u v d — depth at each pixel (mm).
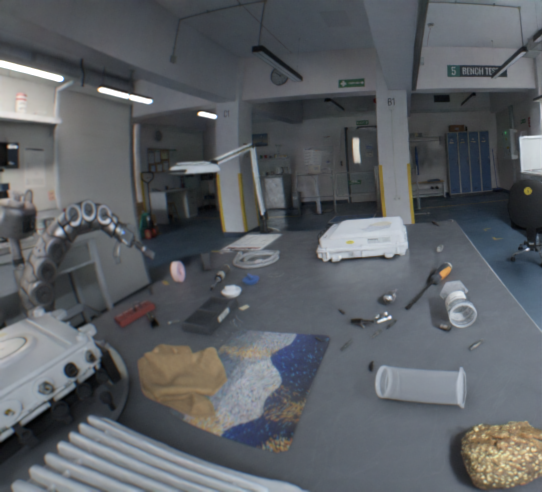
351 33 3978
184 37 2376
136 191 3624
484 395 364
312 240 1228
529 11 3807
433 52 4958
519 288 2414
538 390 366
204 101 3803
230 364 330
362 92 4713
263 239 1181
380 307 653
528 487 189
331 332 522
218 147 3788
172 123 4865
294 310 593
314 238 1263
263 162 7005
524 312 618
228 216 3806
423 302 686
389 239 1039
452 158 8036
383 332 543
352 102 7761
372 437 263
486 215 5507
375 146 7910
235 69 3826
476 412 327
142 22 1509
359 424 284
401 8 1986
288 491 96
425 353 476
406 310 644
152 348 247
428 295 726
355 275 851
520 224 2913
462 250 1096
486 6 3609
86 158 904
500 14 3873
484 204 6679
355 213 6126
